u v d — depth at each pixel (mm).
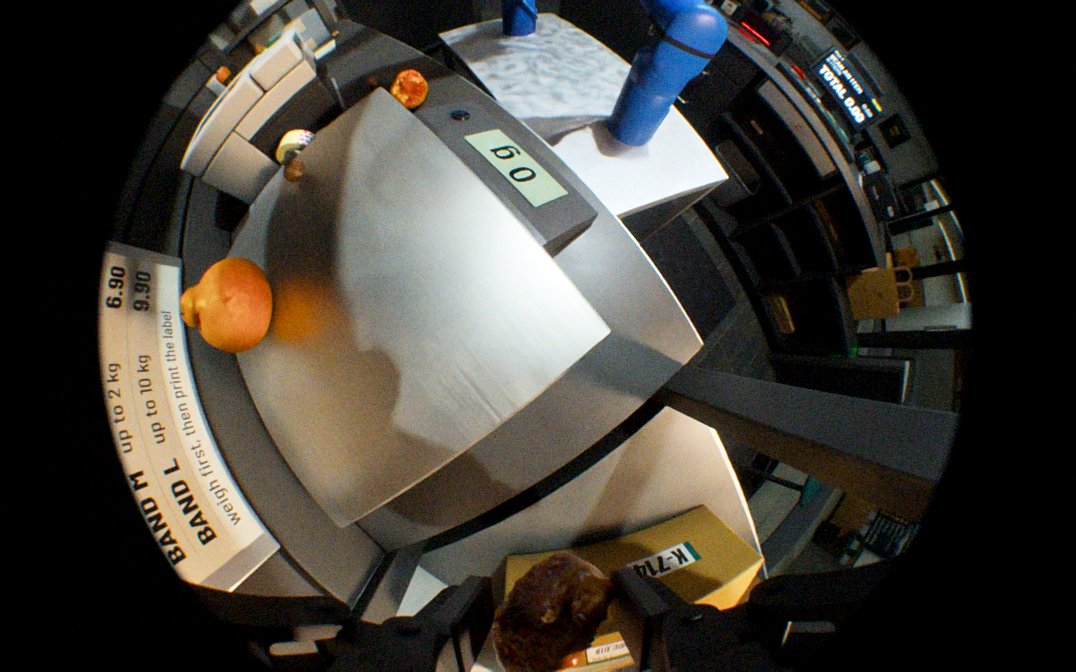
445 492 176
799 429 61
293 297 124
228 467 72
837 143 227
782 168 597
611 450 206
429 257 130
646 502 204
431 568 189
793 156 531
